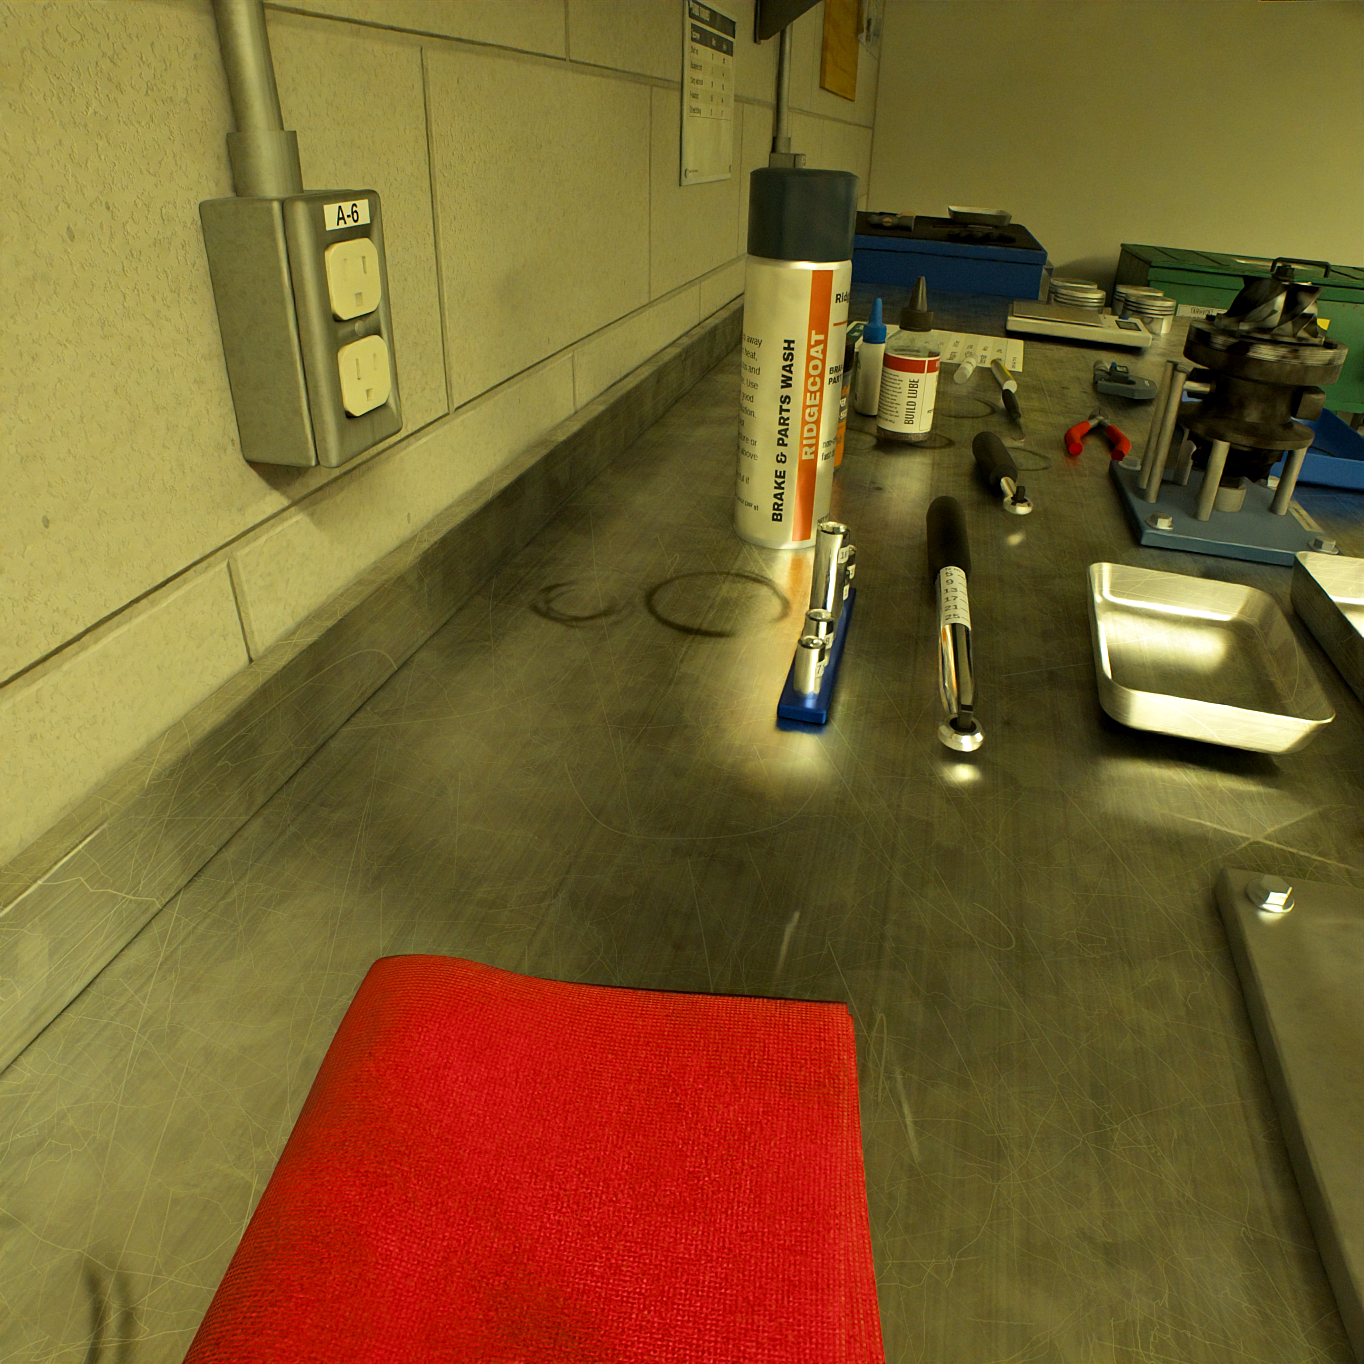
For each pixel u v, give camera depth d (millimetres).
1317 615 515
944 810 389
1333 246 2636
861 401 899
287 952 313
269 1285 200
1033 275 1744
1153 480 679
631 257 808
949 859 362
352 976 306
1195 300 2328
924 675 483
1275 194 2614
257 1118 257
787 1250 222
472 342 553
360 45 394
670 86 831
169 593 345
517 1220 229
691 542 625
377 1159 231
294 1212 217
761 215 523
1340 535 678
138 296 305
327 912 331
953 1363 204
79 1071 266
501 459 622
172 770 323
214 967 305
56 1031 278
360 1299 203
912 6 2636
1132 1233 231
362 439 377
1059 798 396
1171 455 837
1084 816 385
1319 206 2596
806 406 569
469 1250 221
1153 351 1279
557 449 642
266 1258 206
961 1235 232
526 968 312
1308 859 360
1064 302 1442
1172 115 2591
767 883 350
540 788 397
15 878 269
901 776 409
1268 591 584
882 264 1813
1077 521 680
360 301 357
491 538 562
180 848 332
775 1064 272
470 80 492
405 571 469
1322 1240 224
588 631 517
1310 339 590
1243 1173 245
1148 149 2654
